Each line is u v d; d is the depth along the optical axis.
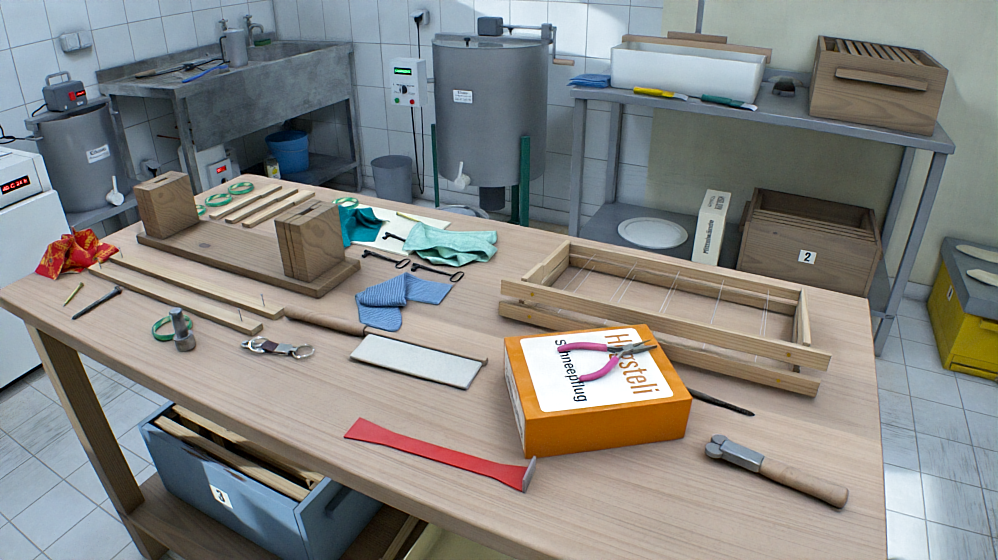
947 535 1.481
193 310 0.961
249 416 0.756
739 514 0.619
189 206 1.214
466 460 0.691
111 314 0.964
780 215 2.354
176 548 1.272
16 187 1.899
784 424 0.738
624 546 0.590
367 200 1.390
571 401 0.689
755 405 0.771
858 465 0.671
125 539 1.501
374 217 1.281
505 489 0.657
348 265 1.071
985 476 1.653
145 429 1.296
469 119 2.534
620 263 1.054
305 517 1.128
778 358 0.775
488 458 0.698
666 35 2.587
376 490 0.671
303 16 3.396
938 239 2.431
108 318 0.953
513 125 2.552
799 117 1.950
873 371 0.826
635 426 0.697
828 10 2.246
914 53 2.119
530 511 0.630
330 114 3.640
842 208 2.463
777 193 2.565
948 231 2.396
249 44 3.312
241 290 1.034
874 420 0.737
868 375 0.818
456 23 3.004
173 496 1.403
